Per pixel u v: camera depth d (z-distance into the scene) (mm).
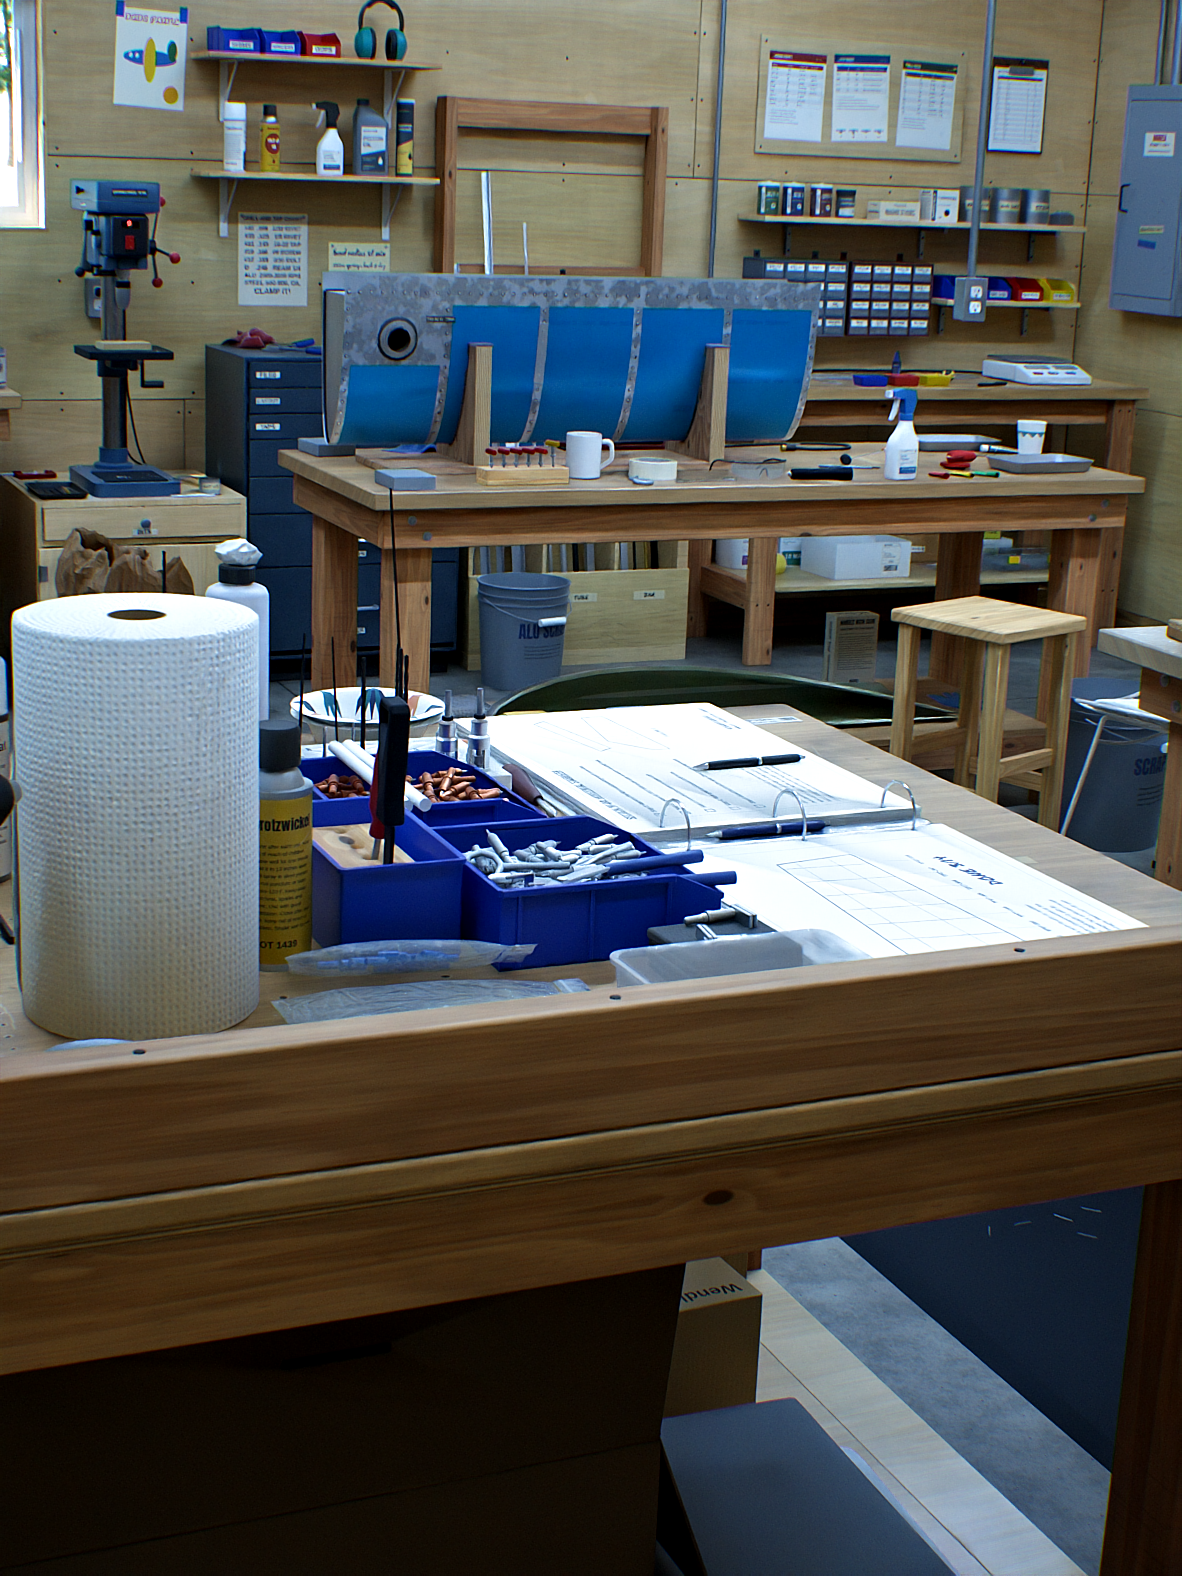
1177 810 3789
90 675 1614
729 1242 1668
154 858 1652
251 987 1749
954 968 1652
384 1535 1866
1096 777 5476
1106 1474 2844
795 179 7702
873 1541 2194
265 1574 1830
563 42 7260
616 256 7517
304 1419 1787
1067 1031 1708
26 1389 1672
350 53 7002
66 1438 1705
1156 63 7679
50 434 6938
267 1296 1529
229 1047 1450
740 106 7556
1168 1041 1750
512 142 7278
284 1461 1797
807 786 2402
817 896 2058
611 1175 1613
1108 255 8079
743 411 5562
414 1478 1859
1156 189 7655
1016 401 7644
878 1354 3118
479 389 5187
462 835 2027
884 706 5953
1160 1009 1739
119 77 6749
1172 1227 1952
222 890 1691
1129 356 8011
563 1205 1603
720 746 2555
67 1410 1694
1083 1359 3102
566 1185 1600
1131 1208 3569
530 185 7338
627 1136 1574
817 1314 3223
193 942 1682
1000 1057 1689
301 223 7076
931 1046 1661
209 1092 1444
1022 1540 2314
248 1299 1524
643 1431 1938
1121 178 7826
